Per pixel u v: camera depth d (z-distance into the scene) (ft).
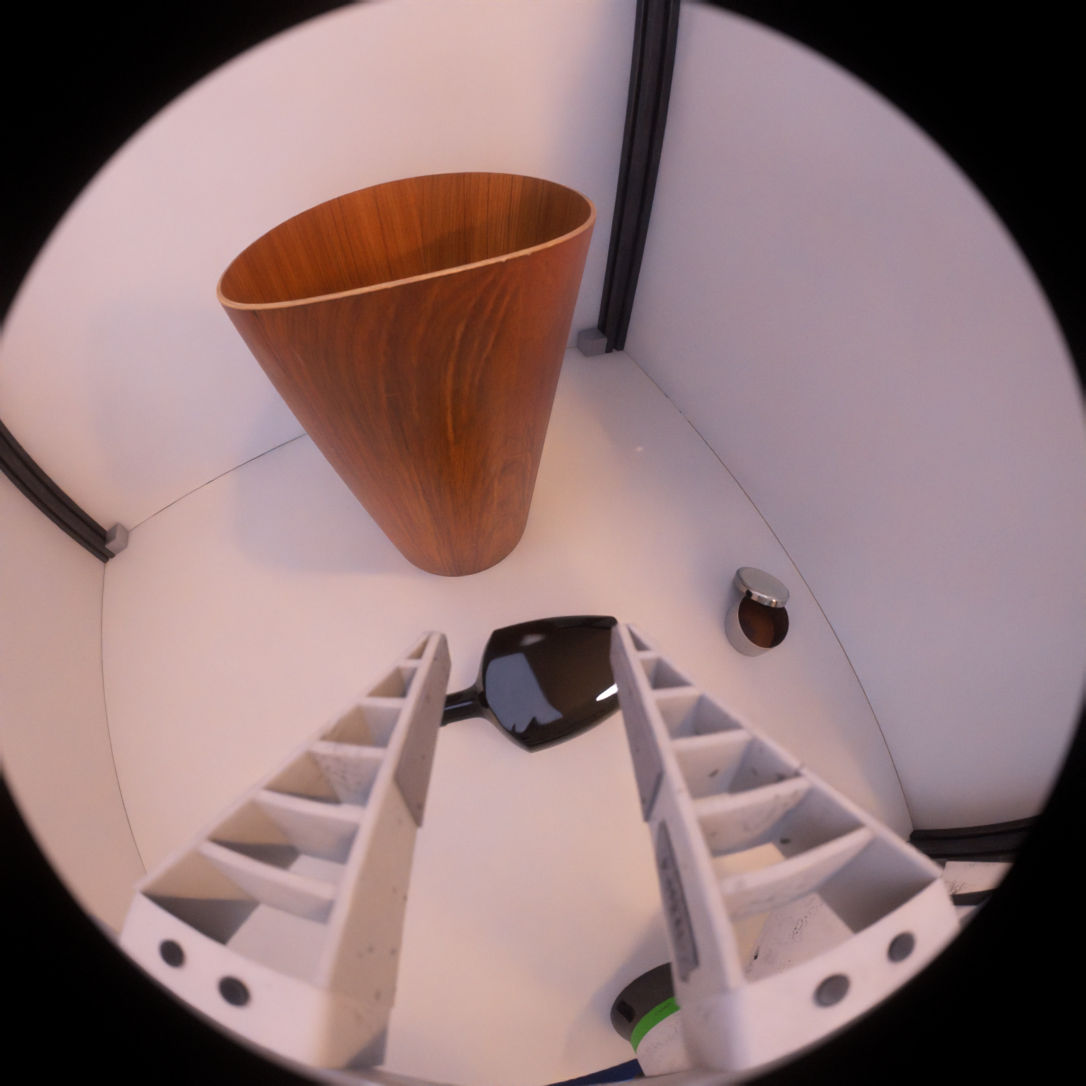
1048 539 0.443
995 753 0.637
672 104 0.917
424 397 0.700
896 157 0.372
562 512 1.773
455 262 1.098
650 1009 0.695
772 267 1.116
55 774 0.631
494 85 0.818
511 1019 0.801
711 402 1.823
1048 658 0.441
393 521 1.191
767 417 1.526
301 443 1.946
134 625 1.443
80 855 0.503
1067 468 0.321
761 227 1.043
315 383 0.637
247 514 1.747
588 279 1.902
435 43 0.558
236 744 1.267
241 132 0.577
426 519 1.144
